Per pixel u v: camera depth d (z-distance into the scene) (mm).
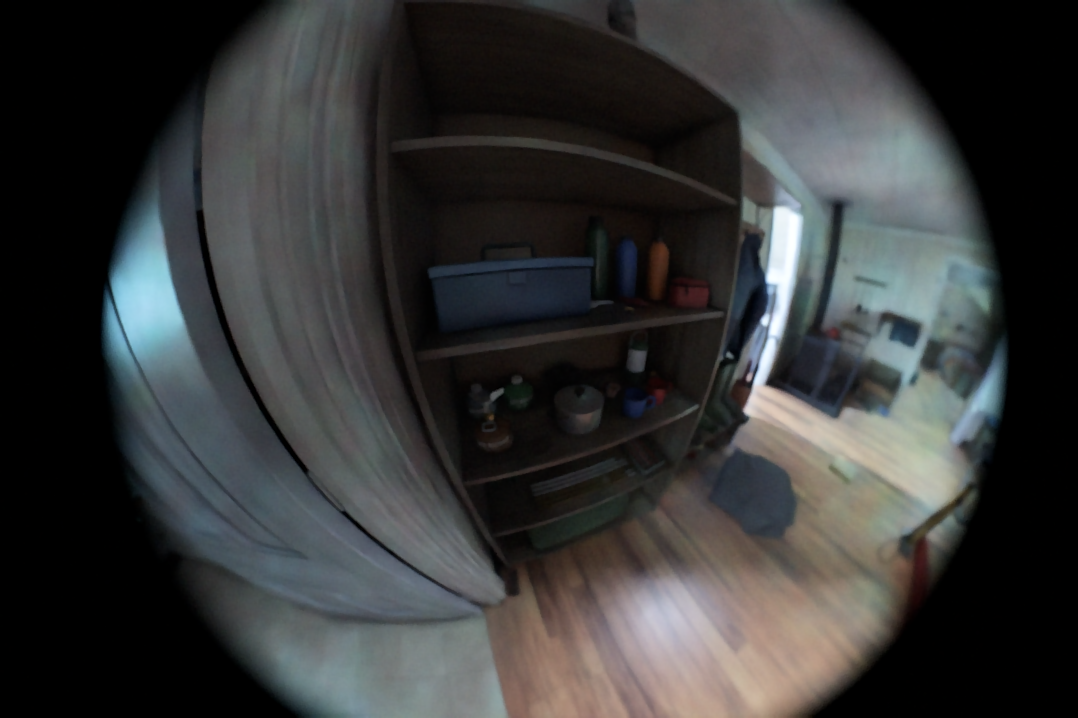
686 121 453
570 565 787
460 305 409
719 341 622
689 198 487
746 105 592
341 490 208
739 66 383
